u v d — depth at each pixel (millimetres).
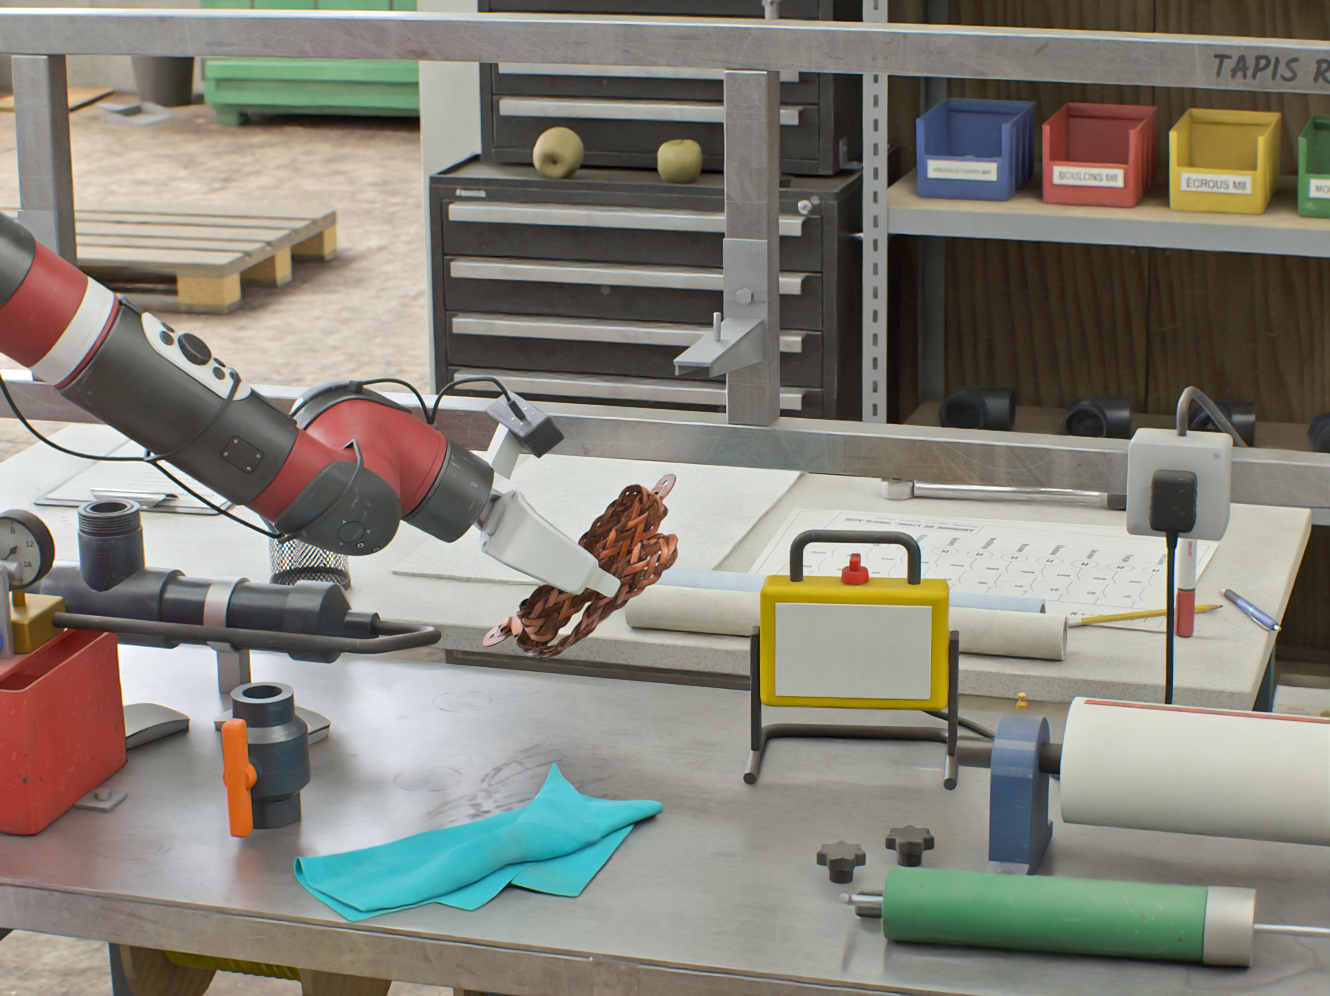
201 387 2378
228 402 2388
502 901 2351
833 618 2566
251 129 11325
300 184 10193
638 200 4794
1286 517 3244
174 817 2520
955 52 2553
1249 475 2587
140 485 3399
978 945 2248
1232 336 5072
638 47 2631
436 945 2298
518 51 2663
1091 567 3076
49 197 2838
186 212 8989
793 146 4841
